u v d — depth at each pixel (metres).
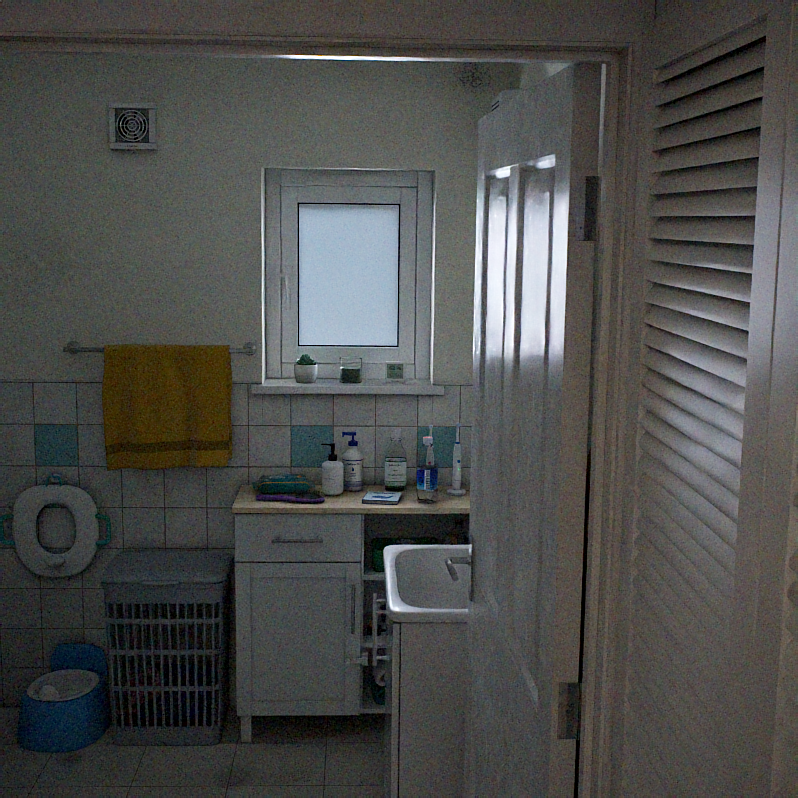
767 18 1.008
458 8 1.454
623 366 1.538
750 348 1.046
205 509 4.160
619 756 1.548
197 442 4.032
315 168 4.033
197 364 3.996
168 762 3.838
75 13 1.443
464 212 4.033
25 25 1.445
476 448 2.562
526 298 1.983
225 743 3.982
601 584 1.625
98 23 1.447
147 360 3.989
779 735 0.981
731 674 1.093
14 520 4.093
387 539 4.049
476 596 2.563
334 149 3.984
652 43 1.399
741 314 1.092
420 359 4.259
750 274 1.091
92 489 4.135
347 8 1.450
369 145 3.986
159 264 4.024
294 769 3.800
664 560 1.367
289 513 3.829
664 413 1.349
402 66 3.949
